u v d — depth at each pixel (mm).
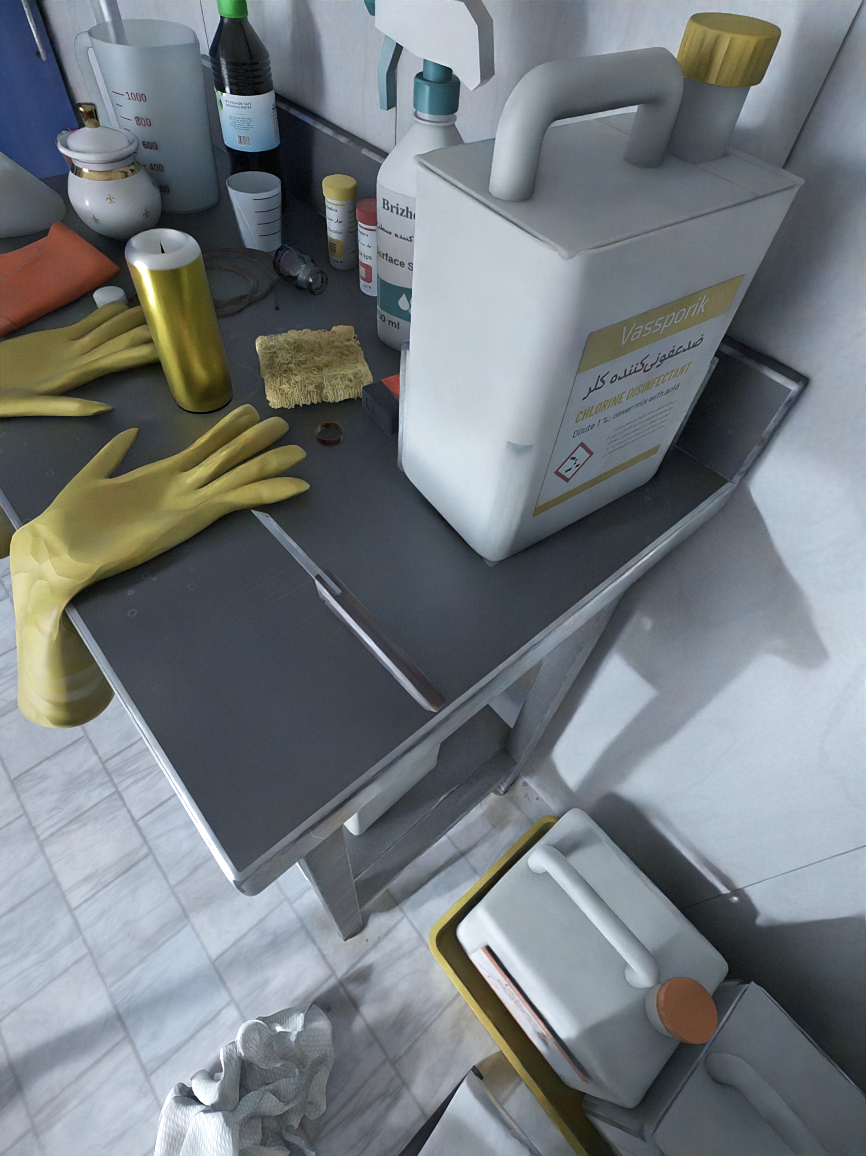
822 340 421
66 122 1257
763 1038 760
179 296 437
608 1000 774
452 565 438
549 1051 868
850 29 336
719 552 579
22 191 678
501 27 484
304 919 1074
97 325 566
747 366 449
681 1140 698
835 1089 735
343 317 627
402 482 487
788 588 541
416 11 404
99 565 398
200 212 749
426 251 334
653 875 1022
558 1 442
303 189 764
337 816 342
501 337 313
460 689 379
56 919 1051
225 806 328
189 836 1144
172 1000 993
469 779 1023
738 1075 686
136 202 652
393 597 418
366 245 612
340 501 470
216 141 867
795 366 442
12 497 451
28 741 1233
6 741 1230
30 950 1022
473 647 398
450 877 1129
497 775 1030
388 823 972
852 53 338
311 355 558
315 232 737
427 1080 953
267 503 452
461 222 300
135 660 377
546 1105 899
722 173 326
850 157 361
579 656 734
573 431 362
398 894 1107
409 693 375
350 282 671
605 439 395
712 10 376
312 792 335
